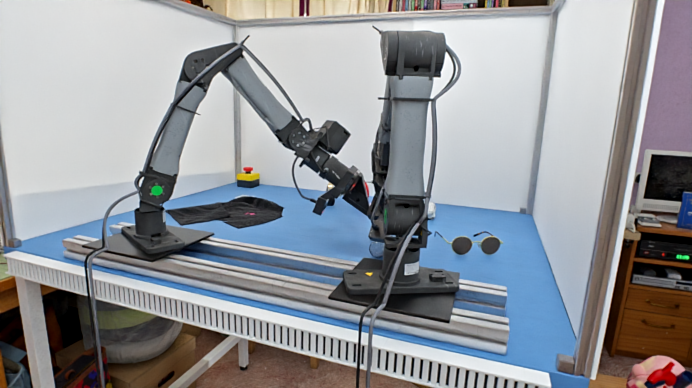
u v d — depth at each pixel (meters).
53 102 1.002
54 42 0.988
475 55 1.364
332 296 0.638
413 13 1.391
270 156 1.713
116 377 1.456
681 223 1.952
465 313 0.609
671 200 2.048
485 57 1.355
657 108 2.246
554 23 1.250
